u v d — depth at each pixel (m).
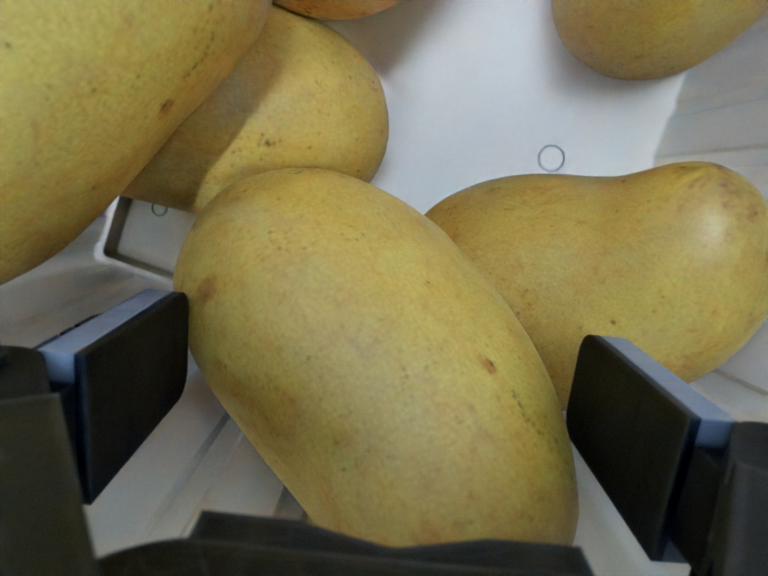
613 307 0.117
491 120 0.197
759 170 0.144
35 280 0.175
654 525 0.071
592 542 0.138
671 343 0.115
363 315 0.089
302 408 0.088
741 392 0.130
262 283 0.094
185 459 0.116
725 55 0.174
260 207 0.104
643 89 0.195
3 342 0.137
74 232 0.096
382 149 0.156
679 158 0.183
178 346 0.100
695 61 0.152
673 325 0.112
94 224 0.200
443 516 0.076
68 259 0.194
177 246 0.218
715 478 0.063
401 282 0.095
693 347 0.114
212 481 0.116
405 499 0.078
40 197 0.081
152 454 0.114
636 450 0.078
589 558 0.131
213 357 0.099
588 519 0.149
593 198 0.126
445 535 0.075
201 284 0.102
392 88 0.197
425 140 0.199
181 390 0.104
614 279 0.115
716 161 0.165
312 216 0.101
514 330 0.105
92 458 0.070
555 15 0.169
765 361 0.123
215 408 0.139
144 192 0.139
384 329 0.089
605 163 0.198
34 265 0.097
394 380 0.085
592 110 0.196
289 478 0.096
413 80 0.197
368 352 0.087
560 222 0.128
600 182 0.130
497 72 0.196
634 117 0.196
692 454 0.068
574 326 0.124
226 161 0.129
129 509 0.098
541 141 0.198
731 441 0.059
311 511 0.093
